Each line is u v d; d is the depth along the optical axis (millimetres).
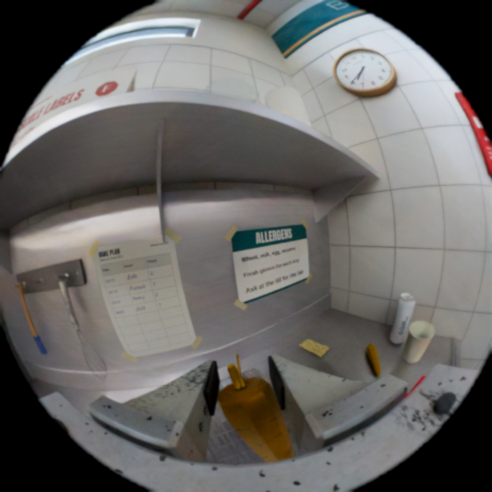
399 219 386
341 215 599
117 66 148
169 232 344
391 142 330
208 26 255
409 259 367
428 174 248
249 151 249
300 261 562
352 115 415
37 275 130
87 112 54
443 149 158
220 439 162
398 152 322
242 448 140
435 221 263
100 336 242
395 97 221
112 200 268
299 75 521
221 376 373
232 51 373
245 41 396
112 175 200
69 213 203
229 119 152
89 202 237
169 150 194
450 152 136
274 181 457
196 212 377
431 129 166
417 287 338
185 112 123
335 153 258
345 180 456
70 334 185
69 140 66
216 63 350
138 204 303
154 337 321
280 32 387
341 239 618
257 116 152
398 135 294
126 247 292
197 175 326
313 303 614
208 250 396
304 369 57
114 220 275
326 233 646
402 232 383
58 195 146
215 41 316
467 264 150
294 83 572
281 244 513
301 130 186
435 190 241
